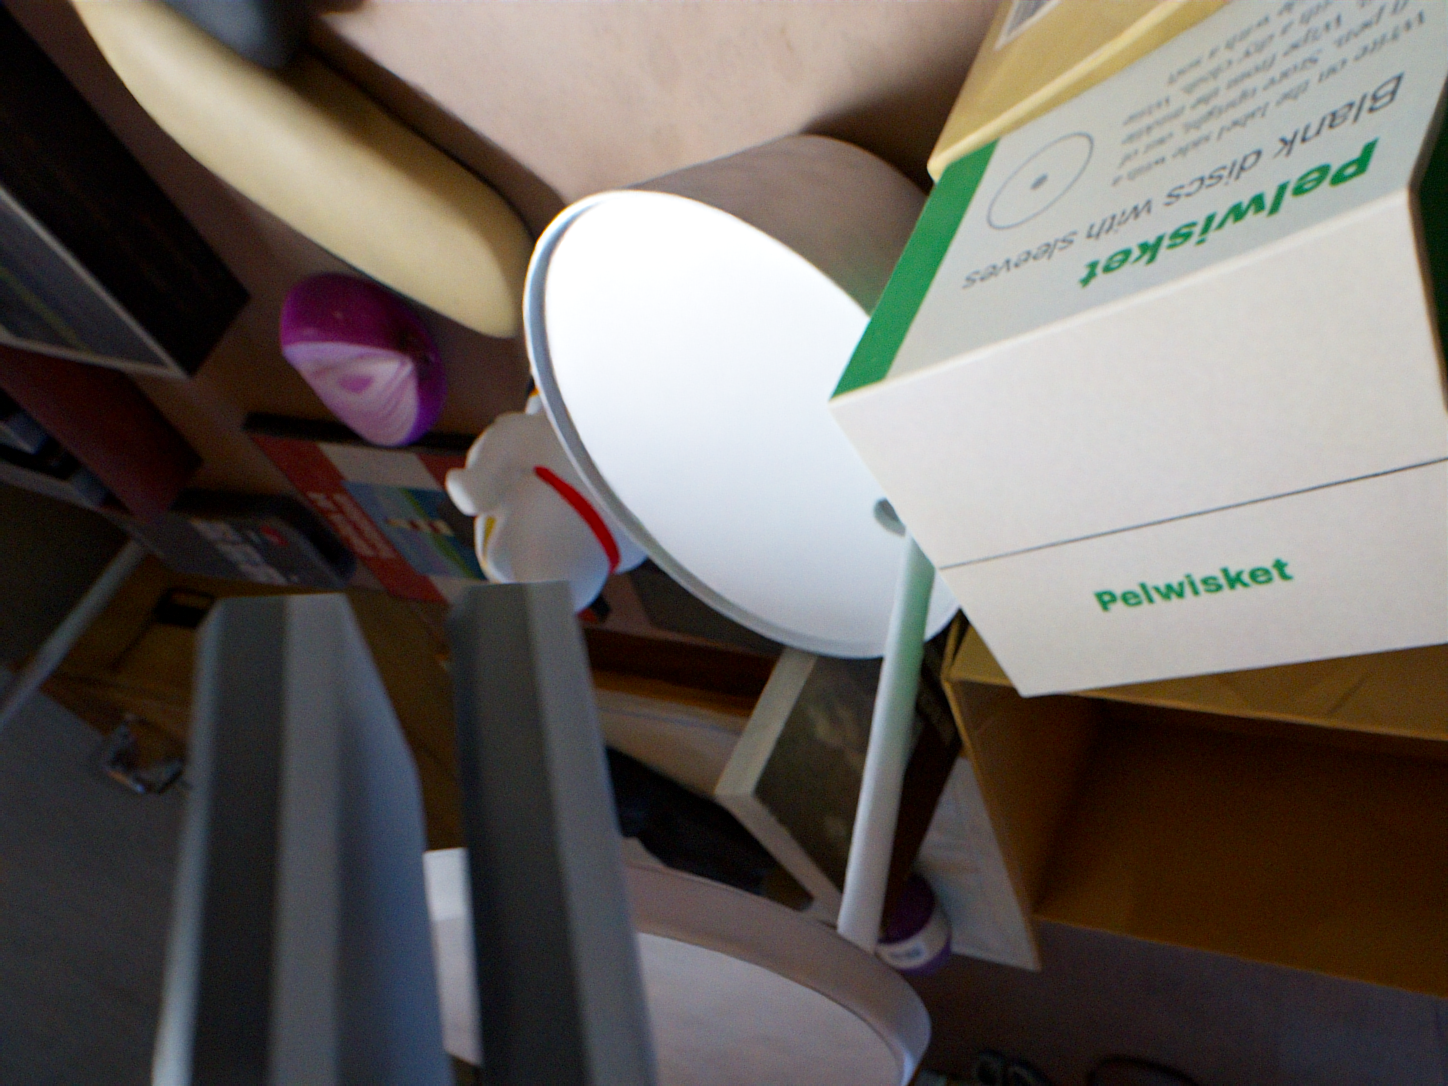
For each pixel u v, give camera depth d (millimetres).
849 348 427
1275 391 295
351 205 547
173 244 647
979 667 501
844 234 420
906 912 975
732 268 420
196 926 67
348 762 78
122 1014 2362
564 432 521
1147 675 403
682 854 1061
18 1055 2219
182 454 821
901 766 440
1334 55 287
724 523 533
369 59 534
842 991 342
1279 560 341
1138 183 310
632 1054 65
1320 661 464
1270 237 268
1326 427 299
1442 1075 1410
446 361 662
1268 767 687
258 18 502
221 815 72
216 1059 62
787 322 429
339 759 75
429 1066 86
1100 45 346
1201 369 296
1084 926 670
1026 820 632
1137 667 401
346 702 80
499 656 82
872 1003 352
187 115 550
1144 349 297
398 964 82
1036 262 320
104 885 2274
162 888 2373
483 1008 67
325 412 740
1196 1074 3142
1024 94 363
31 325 674
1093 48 348
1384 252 260
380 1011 74
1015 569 379
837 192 434
